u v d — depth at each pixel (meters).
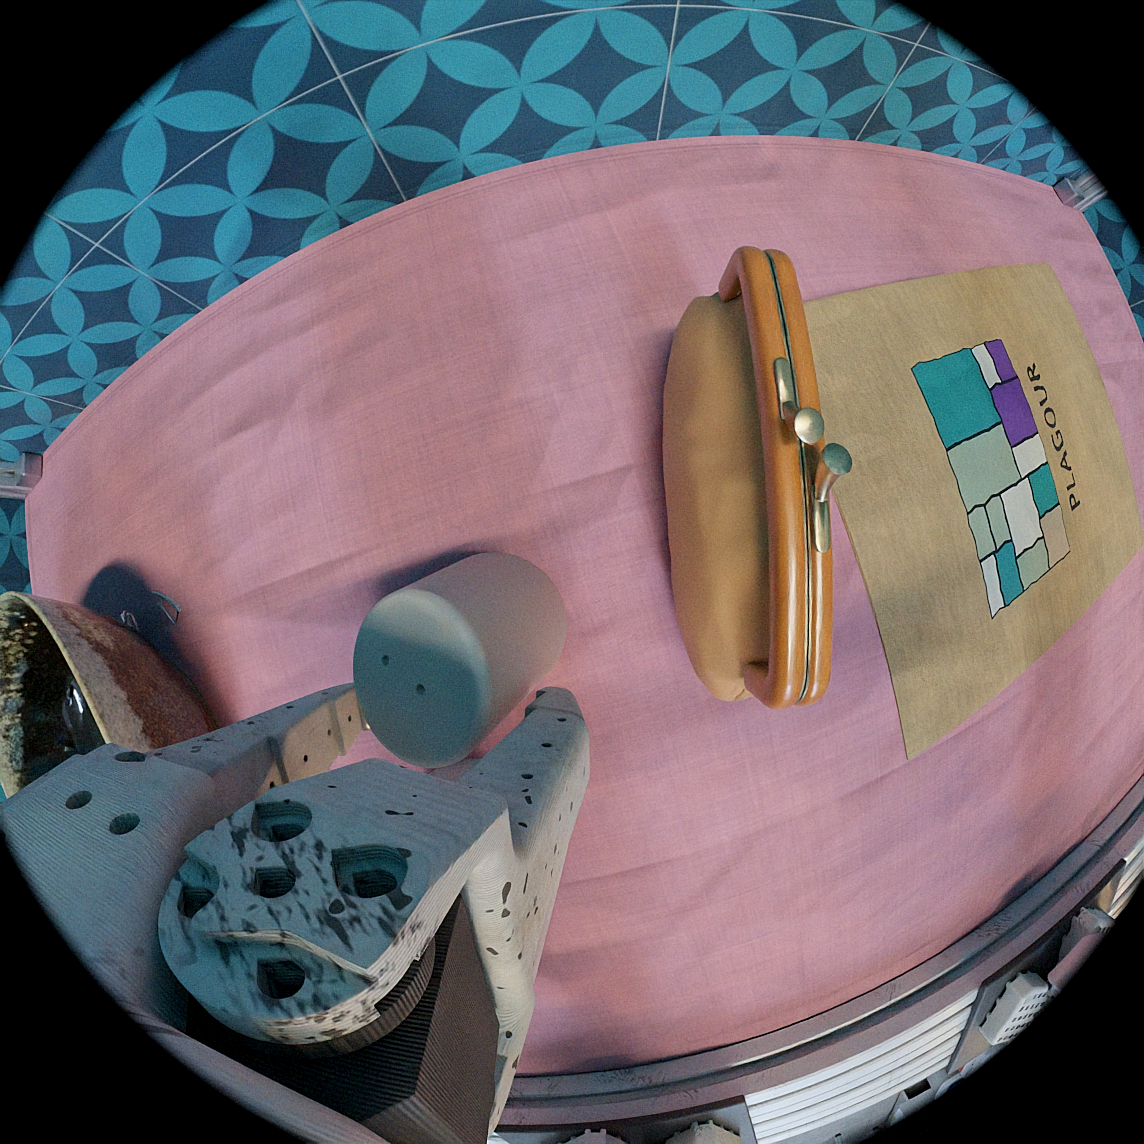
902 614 0.150
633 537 0.153
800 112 0.131
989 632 0.149
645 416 0.152
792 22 0.079
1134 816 0.130
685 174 0.150
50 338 0.100
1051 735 0.150
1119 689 0.148
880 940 0.153
